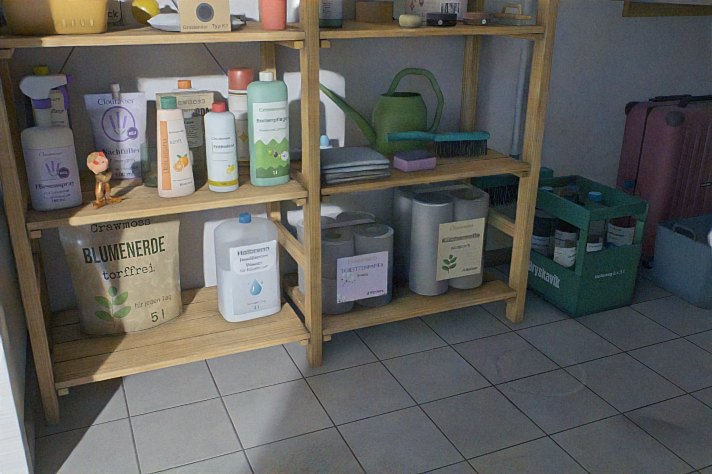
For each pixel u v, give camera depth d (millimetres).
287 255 1964
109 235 1573
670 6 2180
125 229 1590
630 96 2274
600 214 1834
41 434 1428
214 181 1483
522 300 1883
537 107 1682
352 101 1881
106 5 1278
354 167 1562
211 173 1480
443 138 1758
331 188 1532
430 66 1939
